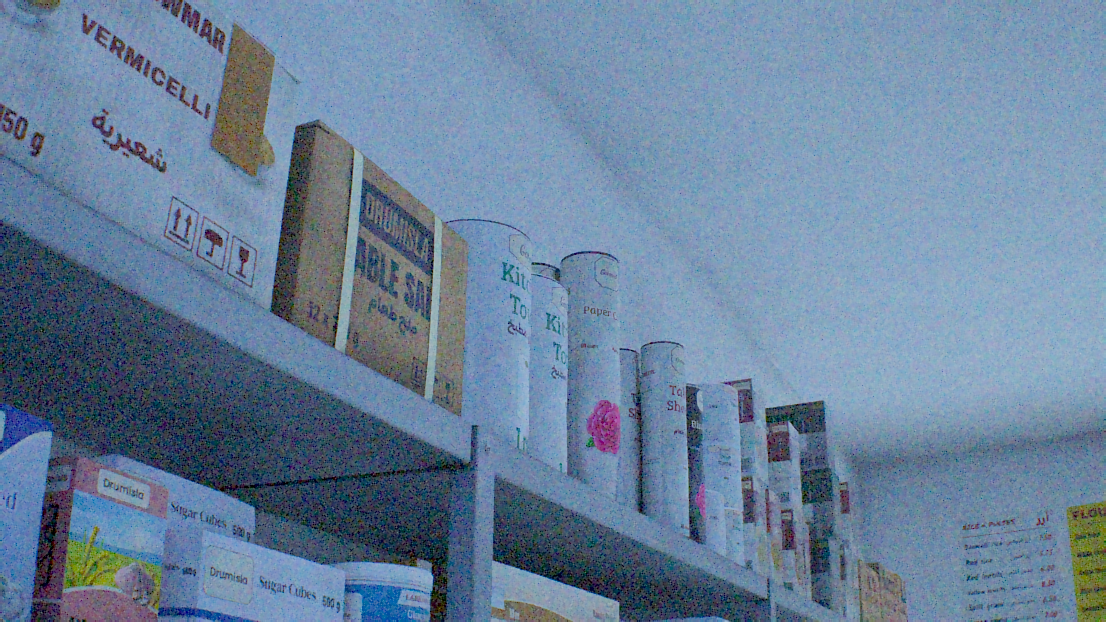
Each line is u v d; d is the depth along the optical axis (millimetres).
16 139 524
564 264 1283
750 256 2597
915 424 3885
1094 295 2781
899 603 3085
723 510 1537
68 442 870
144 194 607
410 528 1134
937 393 3553
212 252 658
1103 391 3554
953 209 2353
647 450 1406
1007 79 1879
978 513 4136
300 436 815
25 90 531
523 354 1020
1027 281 2704
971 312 2901
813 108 2000
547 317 1141
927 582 4128
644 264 2326
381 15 1477
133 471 697
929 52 1818
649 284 2335
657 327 2338
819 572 2164
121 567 590
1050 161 2141
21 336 629
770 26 1773
